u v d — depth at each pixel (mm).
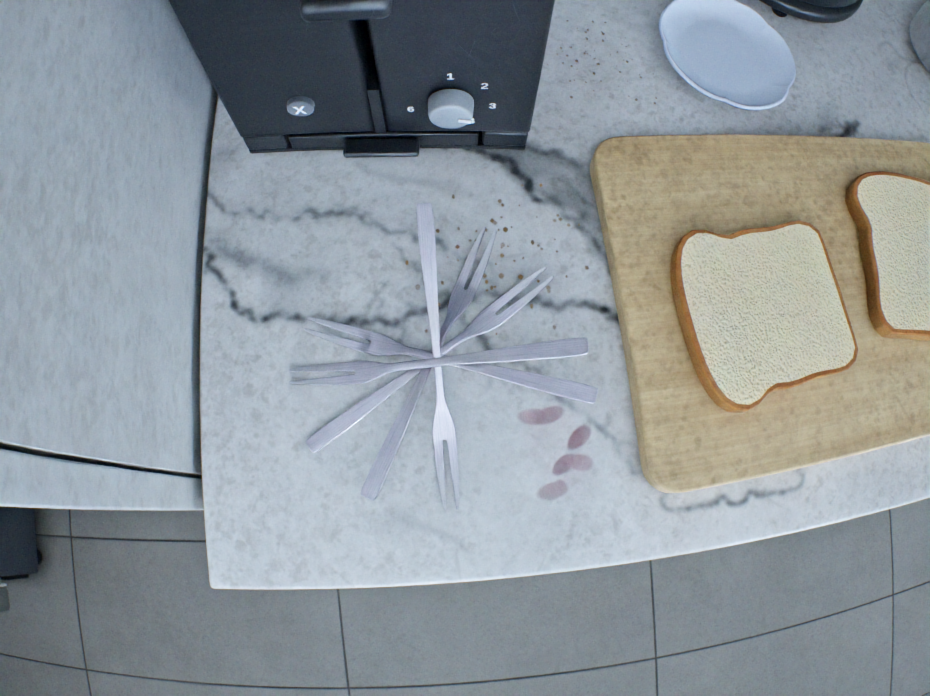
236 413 352
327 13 224
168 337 327
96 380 244
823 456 335
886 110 412
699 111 403
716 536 341
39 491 192
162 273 323
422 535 340
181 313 348
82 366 233
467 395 357
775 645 1170
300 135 364
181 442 333
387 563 336
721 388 331
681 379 345
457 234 378
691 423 339
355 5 222
